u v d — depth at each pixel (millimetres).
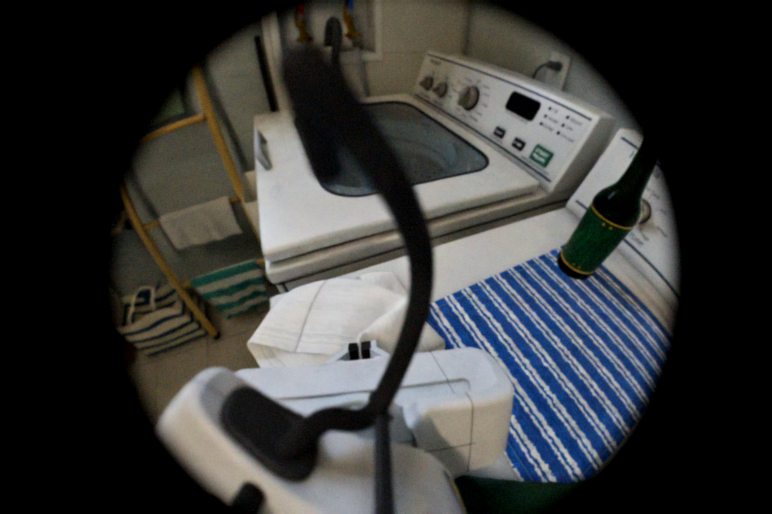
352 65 800
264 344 287
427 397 130
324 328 283
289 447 64
